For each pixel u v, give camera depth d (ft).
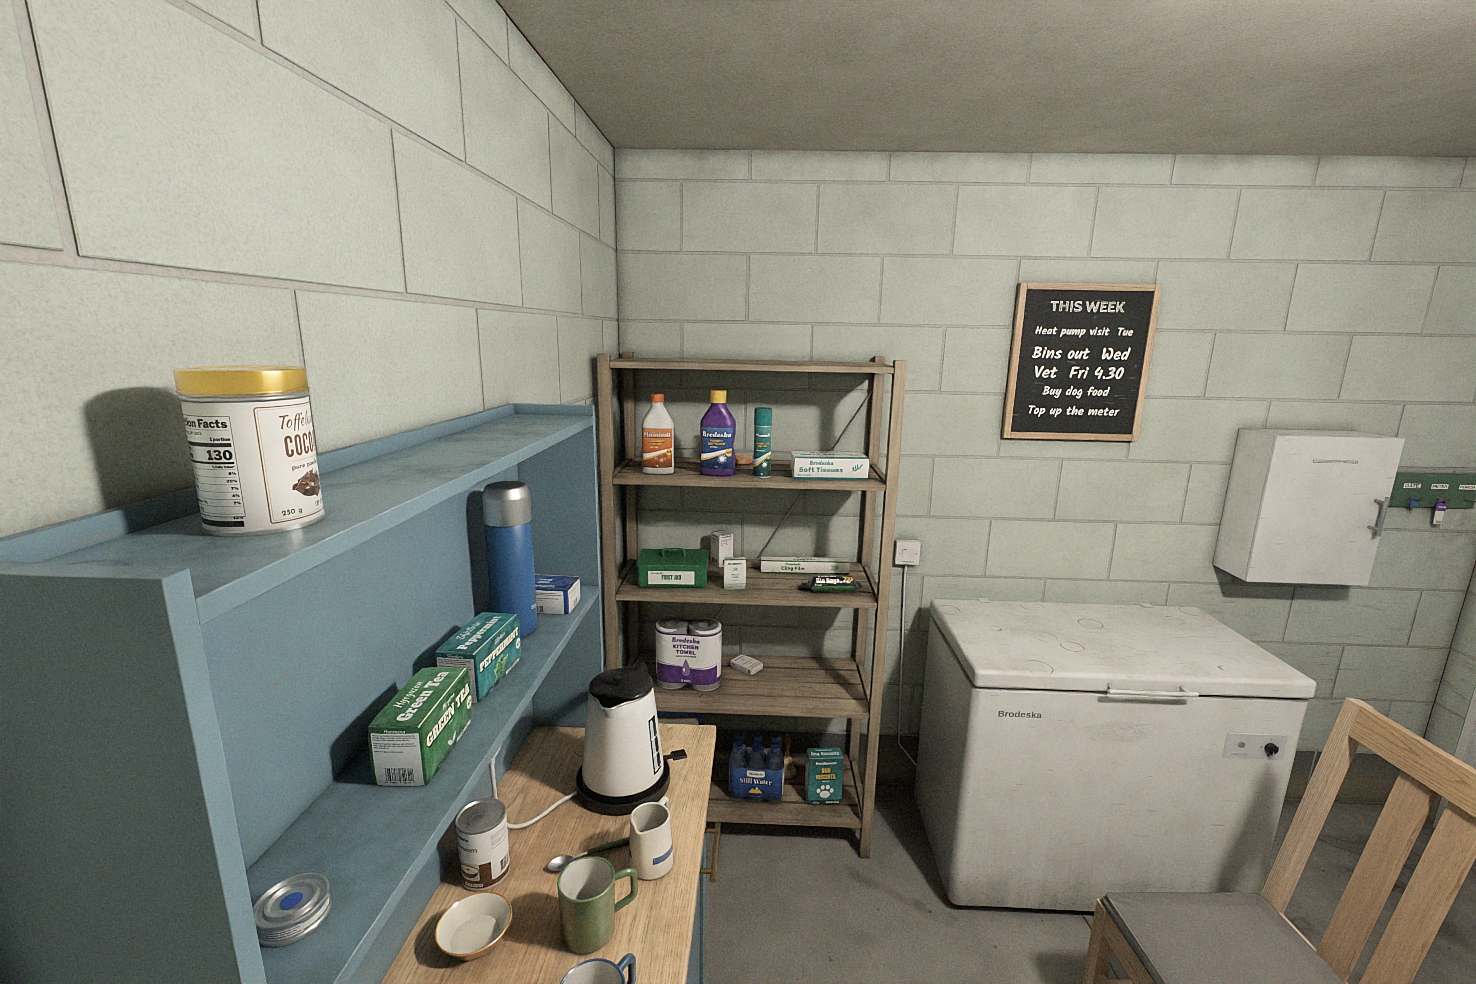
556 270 5.111
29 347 1.462
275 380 1.625
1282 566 7.076
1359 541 6.982
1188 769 6.124
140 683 1.243
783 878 7.022
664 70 4.833
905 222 6.944
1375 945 6.365
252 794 2.084
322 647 2.402
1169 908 5.009
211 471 1.604
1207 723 6.009
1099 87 4.999
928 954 6.185
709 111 5.700
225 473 1.605
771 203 6.948
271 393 1.620
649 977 2.889
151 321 1.750
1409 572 7.617
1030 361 7.163
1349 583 7.092
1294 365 7.133
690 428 7.536
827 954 6.166
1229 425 7.306
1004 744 6.134
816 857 7.314
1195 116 5.595
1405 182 6.683
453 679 2.740
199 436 1.587
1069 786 6.211
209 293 1.930
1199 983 4.425
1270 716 5.970
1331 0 3.681
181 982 1.410
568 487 4.298
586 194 5.892
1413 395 7.161
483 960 2.953
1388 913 6.728
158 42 1.748
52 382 1.511
